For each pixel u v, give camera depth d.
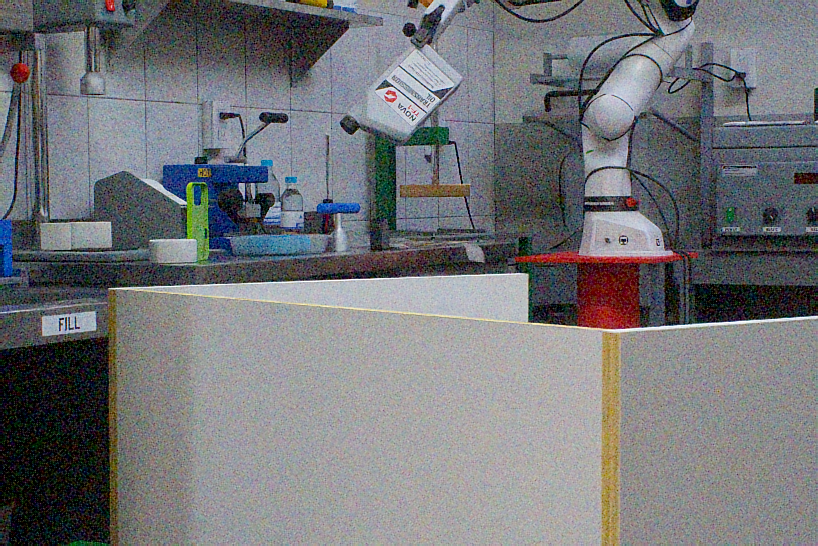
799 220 4.404
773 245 4.495
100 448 3.170
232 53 4.118
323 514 1.435
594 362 1.162
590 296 3.871
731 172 4.492
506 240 5.363
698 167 5.020
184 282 3.041
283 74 4.314
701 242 4.887
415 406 1.327
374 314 1.367
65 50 3.590
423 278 1.981
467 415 1.275
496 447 1.249
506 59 5.330
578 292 3.913
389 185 4.638
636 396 1.152
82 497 3.200
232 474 1.553
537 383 1.210
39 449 3.250
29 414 3.259
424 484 1.321
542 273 4.767
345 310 1.400
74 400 3.197
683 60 5.026
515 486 1.233
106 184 3.594
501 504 1.246
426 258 3.767
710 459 1.202
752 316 4.957
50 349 3.222
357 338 1.388
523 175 5.320
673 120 5.053
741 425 1.222
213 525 1.583
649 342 1.159
